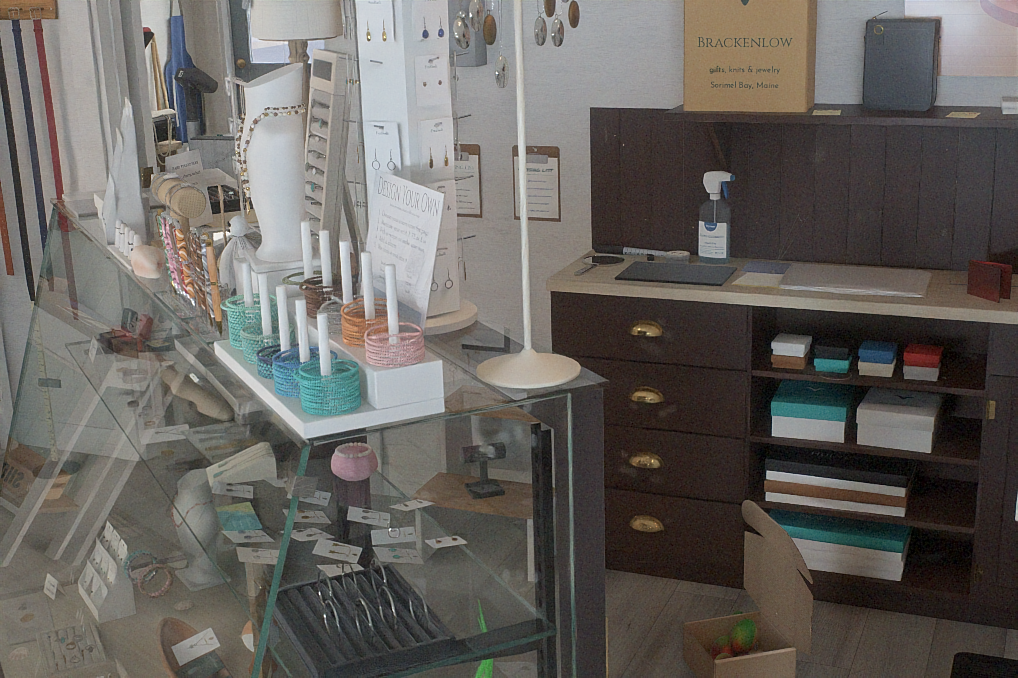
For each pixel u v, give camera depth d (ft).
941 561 12.351
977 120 10.918
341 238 14.508
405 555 6.371
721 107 11.864
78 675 9.081
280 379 5.142
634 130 12.919
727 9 11.604
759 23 11.544
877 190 12.203
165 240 6.841
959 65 11.563
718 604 12.446
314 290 5.780
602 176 13.170
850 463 12.000
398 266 5.588
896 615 12.132
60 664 9.217
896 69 11.476
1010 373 10.999
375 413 4.981
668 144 12.829
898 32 11.393
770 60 11.601
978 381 11.427
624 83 12.848
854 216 12.346
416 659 5.438
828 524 12.260
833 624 12.015
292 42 6.992
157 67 26.834
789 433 12.022
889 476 11.742
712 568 12.773
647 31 12.626
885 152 12.085
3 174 16.058
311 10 6.725
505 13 13.109
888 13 11.767
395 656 5.391
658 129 12.826
